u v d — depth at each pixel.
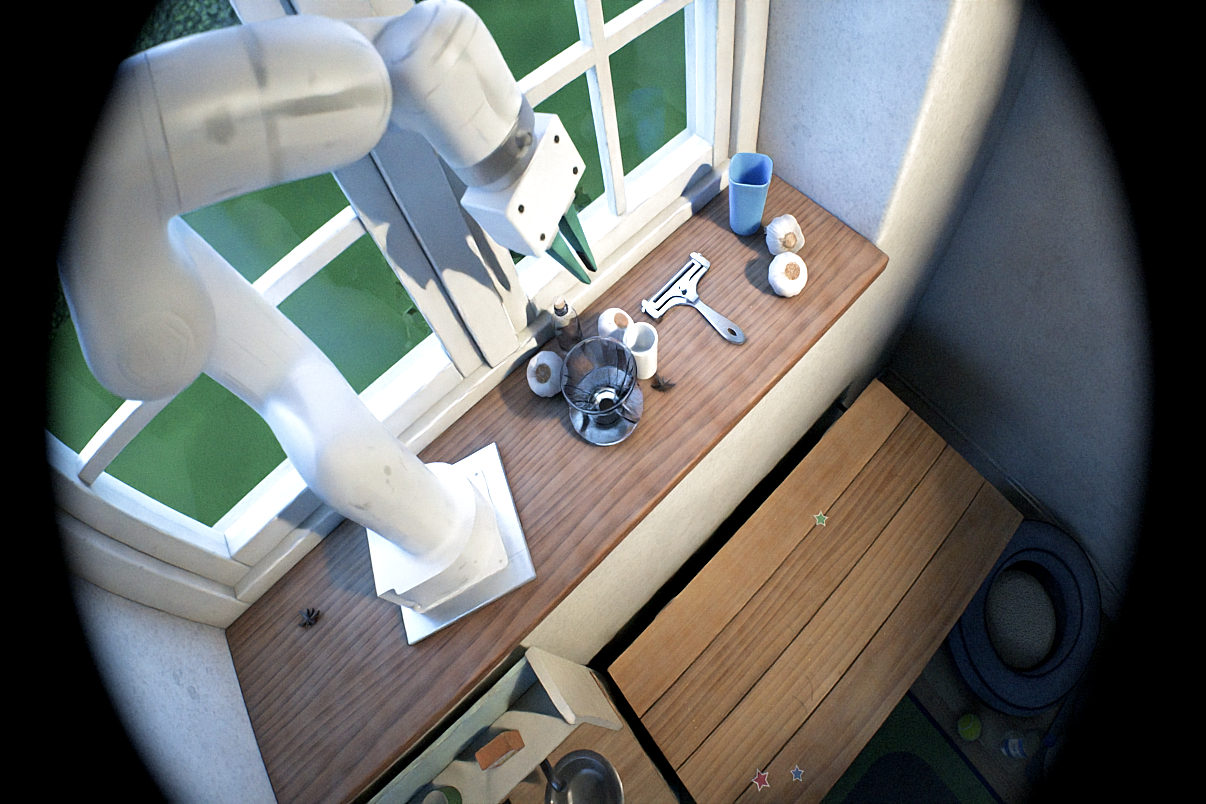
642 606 1.154
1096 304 0.928
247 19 0.324
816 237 0.768
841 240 0.758
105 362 0.221
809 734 0.911
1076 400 1.088
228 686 0.589
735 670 0.985
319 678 0.597
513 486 0.670
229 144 0.225
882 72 0.579
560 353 0.752
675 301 0.751
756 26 0.665
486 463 0.679
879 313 1.046
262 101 0.229
